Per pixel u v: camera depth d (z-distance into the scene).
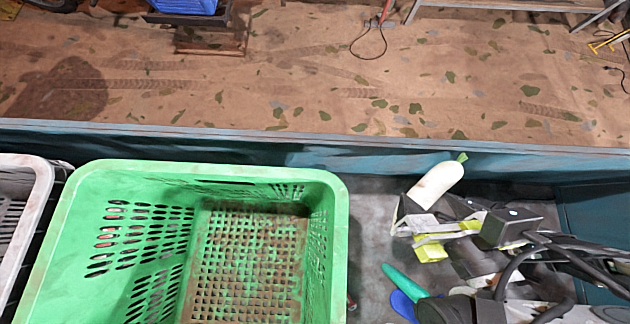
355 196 0.656
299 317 0.558
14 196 0.574
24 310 0.285
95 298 0.361
